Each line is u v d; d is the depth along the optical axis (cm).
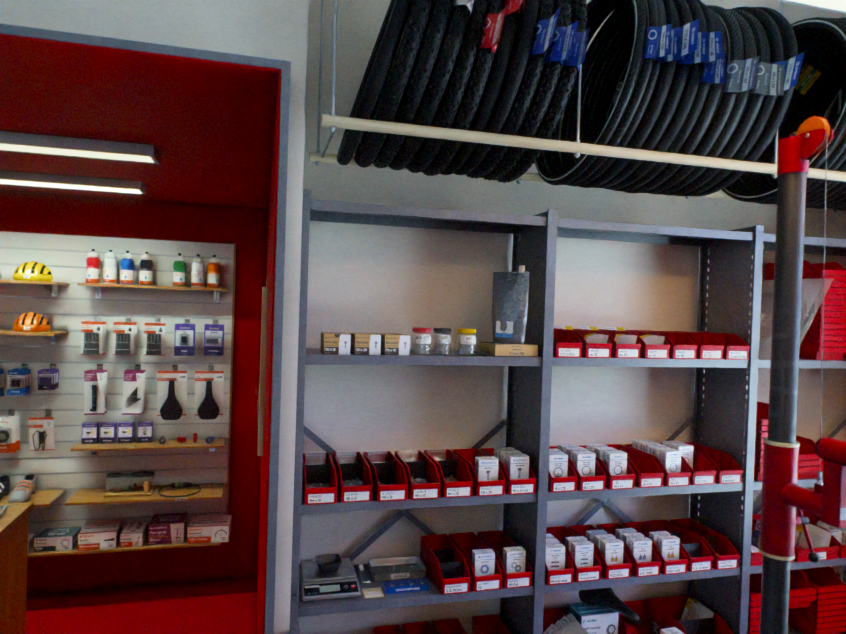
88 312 380.5
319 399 240.1
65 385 378.1
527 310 227.3
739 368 256.8
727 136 200.8
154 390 391.2
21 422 372.5
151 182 328.4
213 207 399.5
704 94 192.1
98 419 383.3
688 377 282.8
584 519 266.9
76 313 378.8
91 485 383.1
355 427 243.9
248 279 406.0
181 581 399.5
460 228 246.9
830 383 303.7
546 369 225.6
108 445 372.4
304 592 211.5
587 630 249.4
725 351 246.7
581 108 248.1
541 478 226.1
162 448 374.4
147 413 390.4
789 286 158.7
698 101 192.6
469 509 256.9
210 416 387.1
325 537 241.8
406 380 248.8
